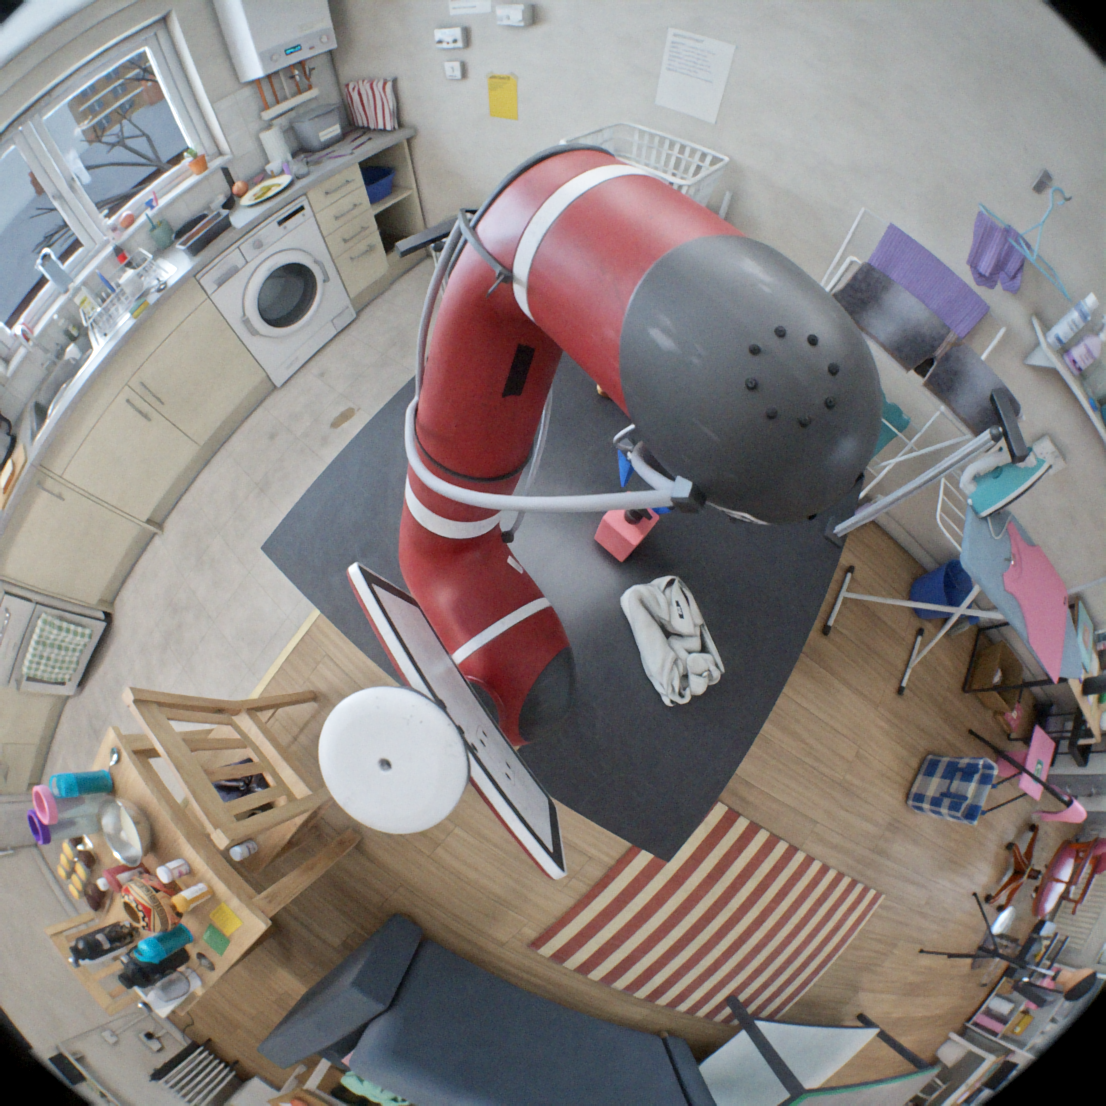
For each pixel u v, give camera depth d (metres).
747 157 0.858
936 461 1.188
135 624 1.492
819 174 0.755
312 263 1.542
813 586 0.834
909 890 1.006
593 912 1.147
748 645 0.795
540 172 0.153
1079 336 0.398
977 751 1.229
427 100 1.204
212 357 1.434
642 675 0.781
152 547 1.630
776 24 0.407
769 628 0.806
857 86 0.439
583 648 0.800
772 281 0.111
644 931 1.107
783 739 1.371
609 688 0.773
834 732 1.364
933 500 1.317
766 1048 0.514
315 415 1.858
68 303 0.893
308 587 0.836
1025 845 0.876
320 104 1.260
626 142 1.046
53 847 0.891
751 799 1.295
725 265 0.116
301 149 1.402
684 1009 0.914
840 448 0.113
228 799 0.796
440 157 1.507
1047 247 0.342
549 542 0.871
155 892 0.441
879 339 0.660
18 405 0.865
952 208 0.526
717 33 0.526
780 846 1.202
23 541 0.865
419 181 1.719
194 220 1.146
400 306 2.097
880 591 1.561
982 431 0.581
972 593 0.877
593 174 0.141
